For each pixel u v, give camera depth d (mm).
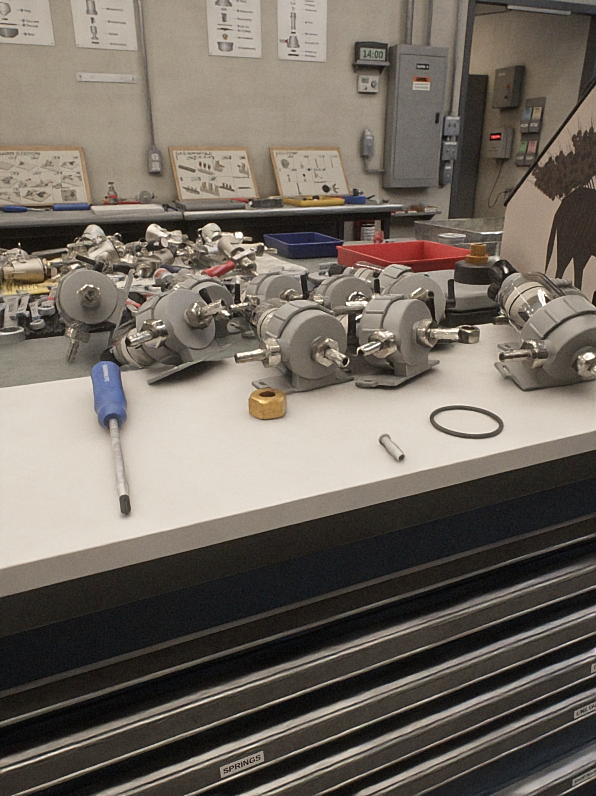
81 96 2932
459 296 755
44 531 326
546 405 487
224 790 552
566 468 478
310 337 500
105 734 442
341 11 3265
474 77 5011
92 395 512
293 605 467
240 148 3278
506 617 583
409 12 3348
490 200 5260
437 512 437
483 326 714
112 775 490
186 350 536
